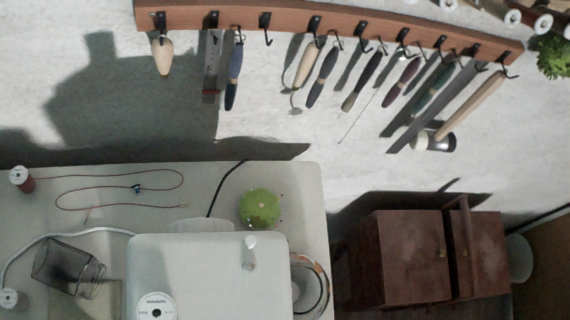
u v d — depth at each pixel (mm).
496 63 469
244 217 709
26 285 719
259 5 423
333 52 464
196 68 562
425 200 1128
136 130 733
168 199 753
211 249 429
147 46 511
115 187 757
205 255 428
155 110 669
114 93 615
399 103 636
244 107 666
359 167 905
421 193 1070
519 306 1409
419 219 1014
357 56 525
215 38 419
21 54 503
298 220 748
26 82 566
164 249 428
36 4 416
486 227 1013
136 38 494
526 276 1315
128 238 738
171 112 678
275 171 767
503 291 977
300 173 767
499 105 602
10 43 477
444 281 982
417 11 420
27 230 739
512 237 1365
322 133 752
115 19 457
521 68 490
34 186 745
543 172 877
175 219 746
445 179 964
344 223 1357
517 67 489
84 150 799
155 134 750
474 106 537
